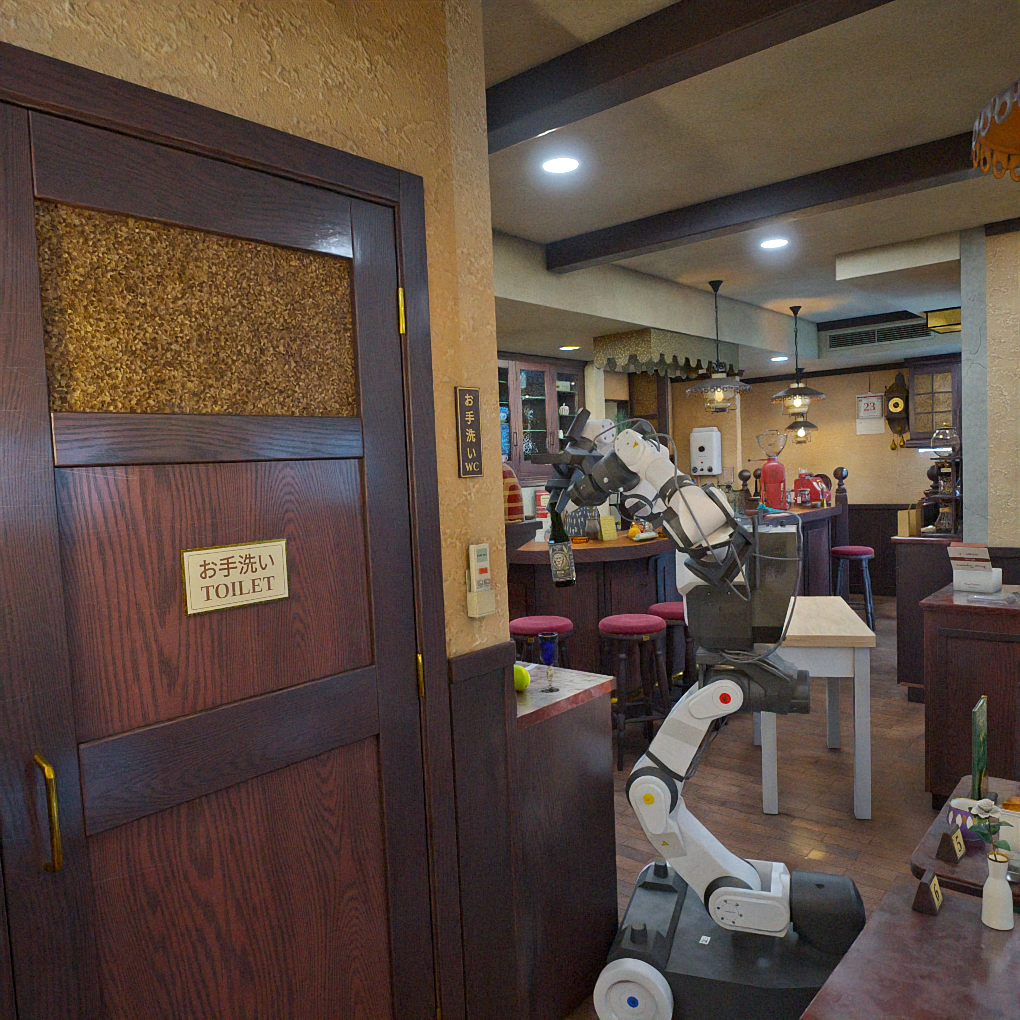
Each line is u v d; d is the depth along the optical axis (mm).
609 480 1884
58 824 1110
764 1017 1966
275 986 1443
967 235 4254
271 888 1436
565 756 2116
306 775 1490
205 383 1337
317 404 1507
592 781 2211
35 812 1131
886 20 2139
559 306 4327
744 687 2079
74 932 1172
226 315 1365
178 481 1299
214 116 1315
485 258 1833
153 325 1270
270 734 1419
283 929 1455
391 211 1618
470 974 1804
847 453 8179
